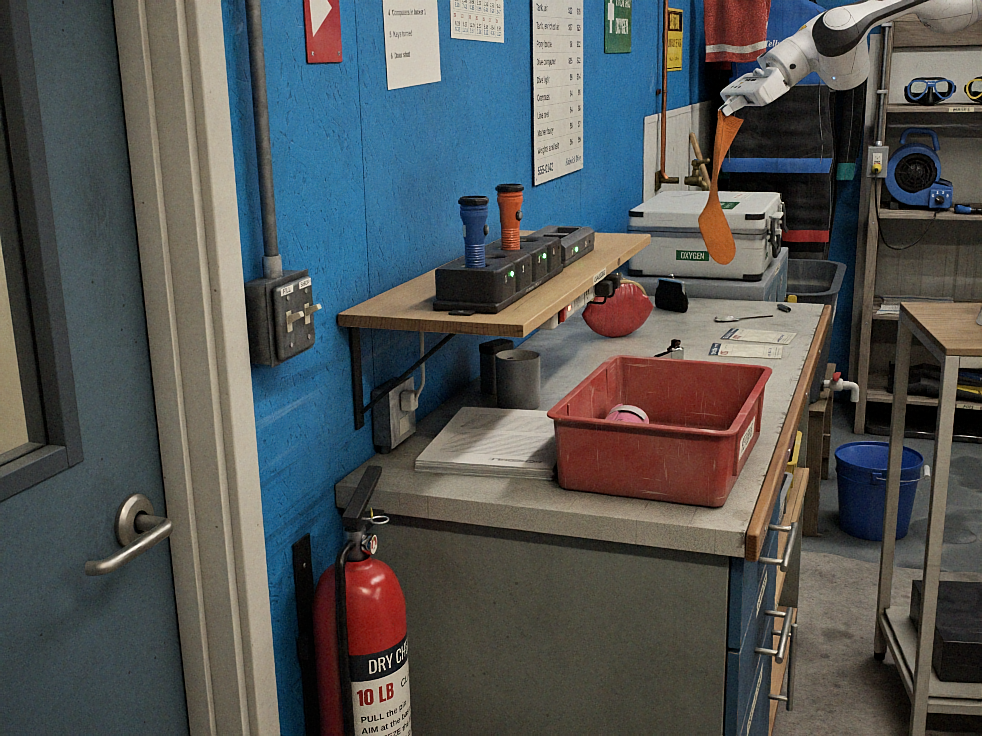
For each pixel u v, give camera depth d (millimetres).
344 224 1643
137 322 1330
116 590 1328
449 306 1626
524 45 2346
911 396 4569
